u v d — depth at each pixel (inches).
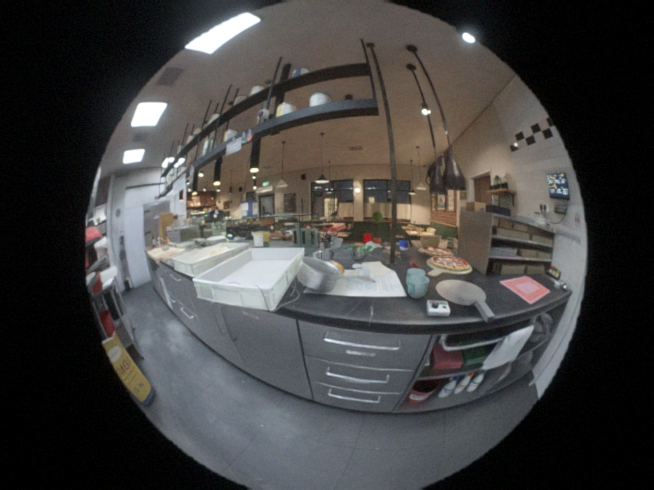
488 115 37.09
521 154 25.20
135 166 43.13
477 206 34.26
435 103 56.44
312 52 28.93
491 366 13.02
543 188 17.10
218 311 30.93
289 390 31.36
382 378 22.15
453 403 20.02
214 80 27.17
